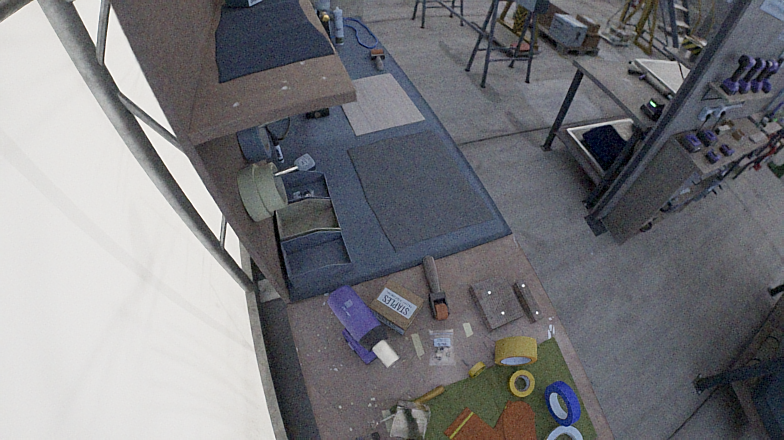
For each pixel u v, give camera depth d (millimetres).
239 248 1880
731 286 1765
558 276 1890
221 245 1337
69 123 513
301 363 791
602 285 1843
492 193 2251
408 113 1328
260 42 503
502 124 2682
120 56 767
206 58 486
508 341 730
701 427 1233
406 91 1430
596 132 2197
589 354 1600
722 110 1296
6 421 220
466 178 1140
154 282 802
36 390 291
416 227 1023
